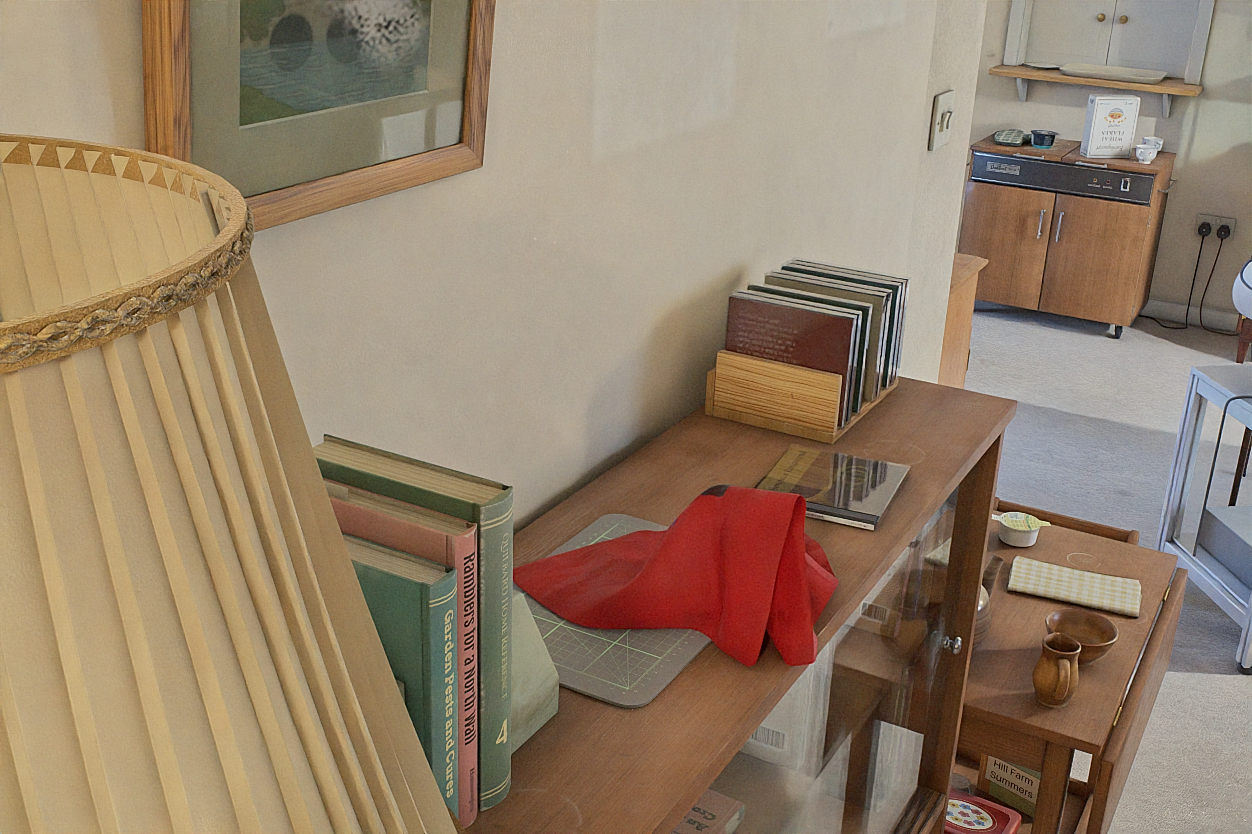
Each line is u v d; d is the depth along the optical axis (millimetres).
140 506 346
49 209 513
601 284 1322
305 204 902
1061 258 5526
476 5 1008
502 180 1135
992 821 2273
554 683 970
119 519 337
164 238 494
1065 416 4773
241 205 419
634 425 1452
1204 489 4247
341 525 828
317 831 396
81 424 330
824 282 1548
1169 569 2226
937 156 2226
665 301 1454
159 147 788
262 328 416
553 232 1224
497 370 1190
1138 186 5319
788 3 1571
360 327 1012
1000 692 1873
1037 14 5867
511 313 1191
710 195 1496
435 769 817
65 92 745
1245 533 3395
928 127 2148
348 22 901
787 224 1713
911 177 2126
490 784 877
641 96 1313
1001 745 1862
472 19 1011
